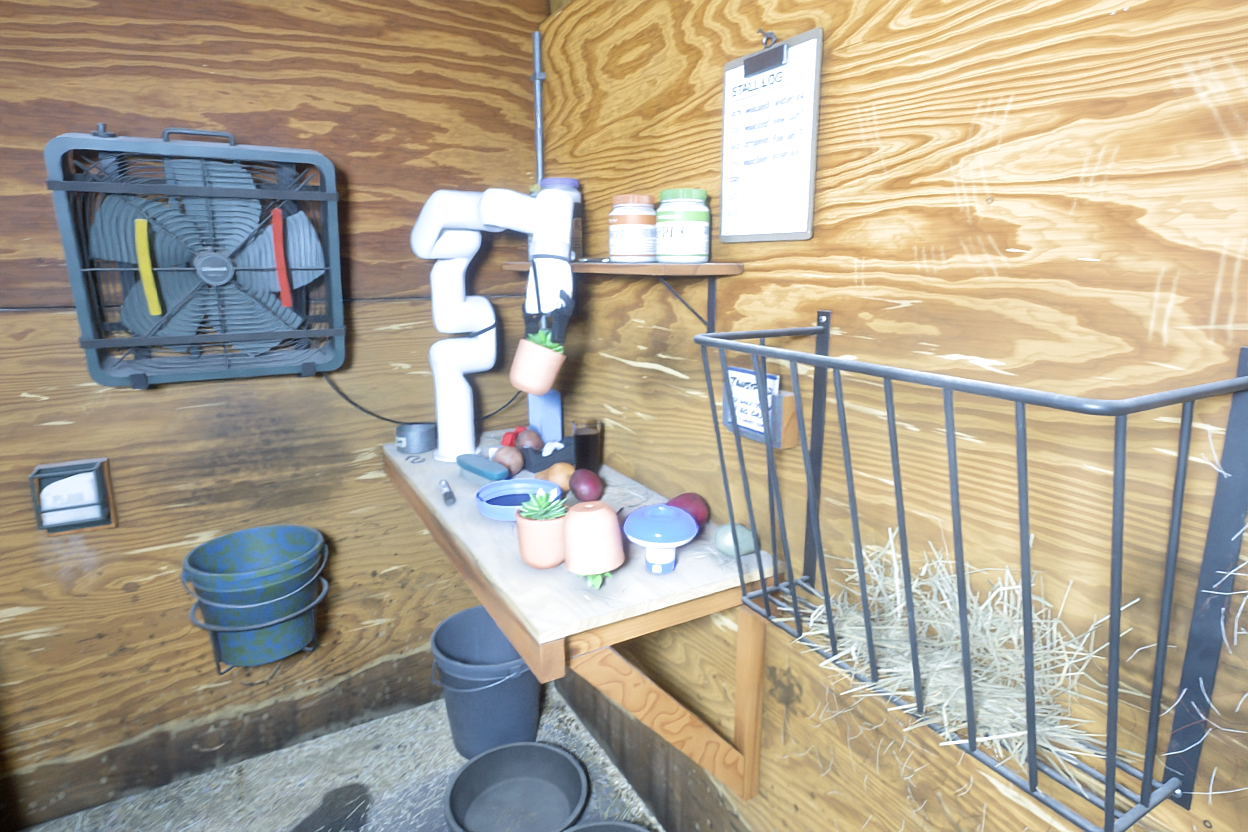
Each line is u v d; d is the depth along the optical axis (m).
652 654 1.648
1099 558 0.748
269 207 1.602
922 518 0.941
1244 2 0.598
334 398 1.868
